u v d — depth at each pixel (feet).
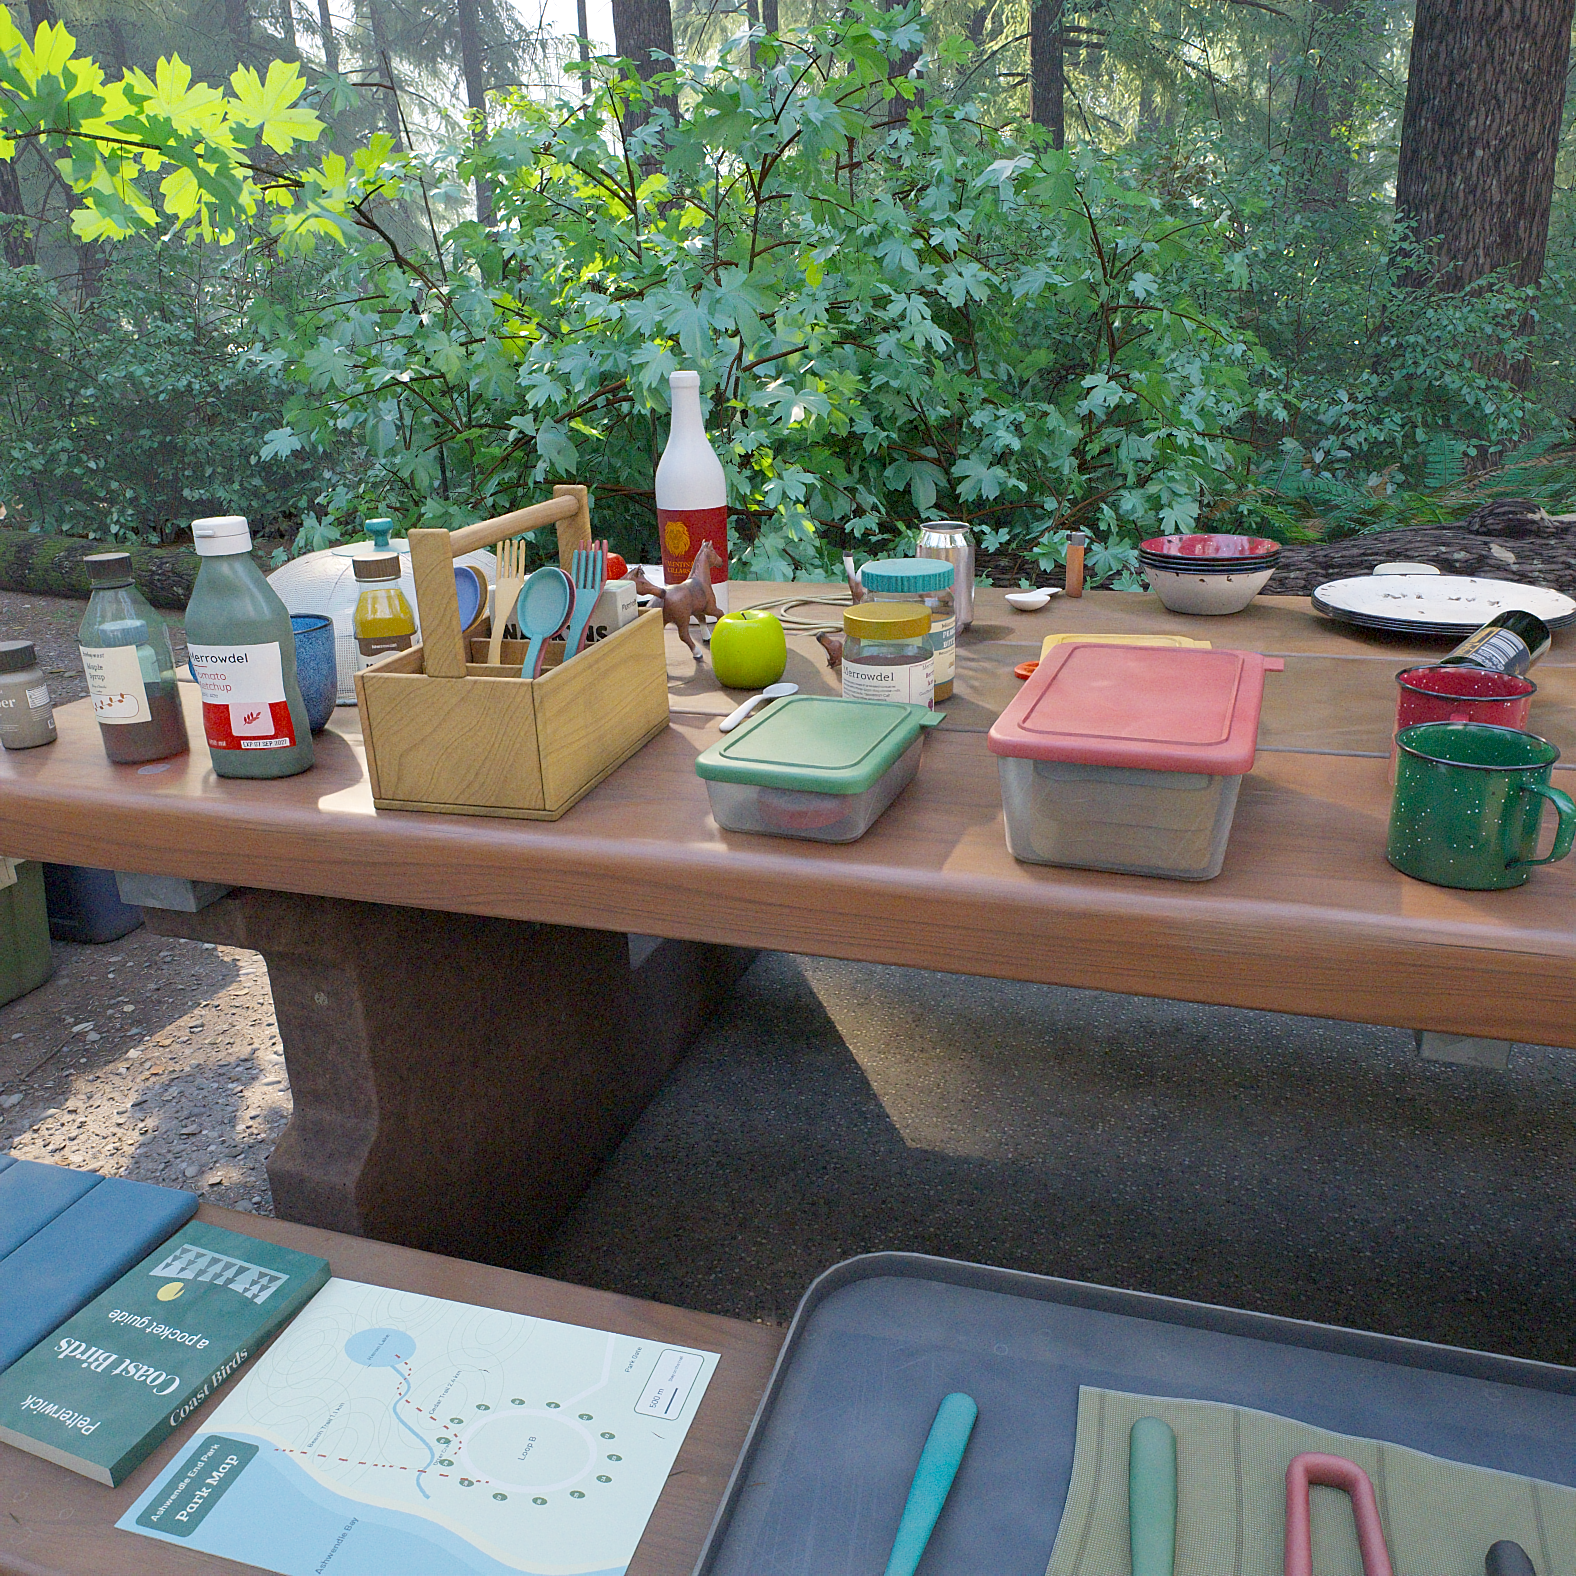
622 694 3.354
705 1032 7.172
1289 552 14.433
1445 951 2.359
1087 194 13.165
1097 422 18.906
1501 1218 5.495
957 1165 5.971
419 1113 4.520
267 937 3.703
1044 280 14.675
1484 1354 2.553
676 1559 2.317
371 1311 2.928
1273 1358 2.643
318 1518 2.420
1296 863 2.636
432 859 3.040
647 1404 2.647
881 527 17.421
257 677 3.279
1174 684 2.876
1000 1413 2.537
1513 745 2.584
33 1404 2.644
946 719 3.658
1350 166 28.223
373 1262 3.088
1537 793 2.363
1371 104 27.858
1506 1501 2.306
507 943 5.018
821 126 11.889
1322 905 2.452
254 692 3.294
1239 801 2.975
